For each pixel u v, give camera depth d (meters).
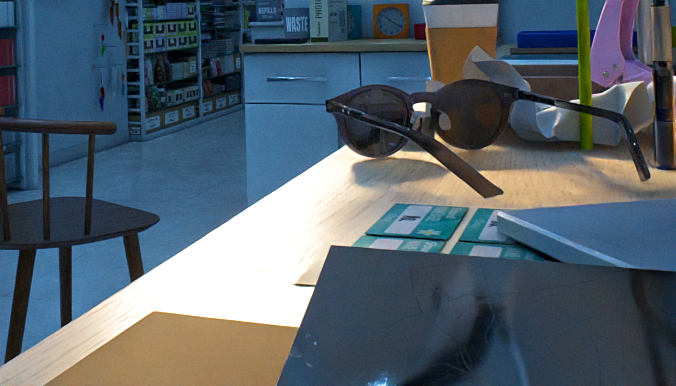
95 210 2.502
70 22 6.334
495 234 0.381
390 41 2.374
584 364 0.214
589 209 0.374
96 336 0.279
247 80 2.399
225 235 0.398
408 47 2.236
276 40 2.407
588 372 0.211
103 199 4.961
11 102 5.221
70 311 2.660
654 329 0.219
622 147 0.603
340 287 0.253
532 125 0.607
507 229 0.367
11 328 2.168
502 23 2.552
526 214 0.368
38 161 5.900
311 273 0.336
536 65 1.032
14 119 2.142
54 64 6.124
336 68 2.315
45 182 2.168
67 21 6.297
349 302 0.247
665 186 0.476
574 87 0.858
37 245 2.173
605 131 0.599
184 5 7.912
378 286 0.251
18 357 0.264
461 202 0.451
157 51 7.379
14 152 5.254
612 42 0.786
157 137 7.308
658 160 0.523
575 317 0.227
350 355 0.229
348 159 0.585
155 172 5.740
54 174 5.766
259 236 0.395
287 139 2.361
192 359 0.251
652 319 0.222
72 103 6.328
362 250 0.266
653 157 0.562
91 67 6.590
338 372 0.225
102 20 6.764
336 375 0.224
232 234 0.400
